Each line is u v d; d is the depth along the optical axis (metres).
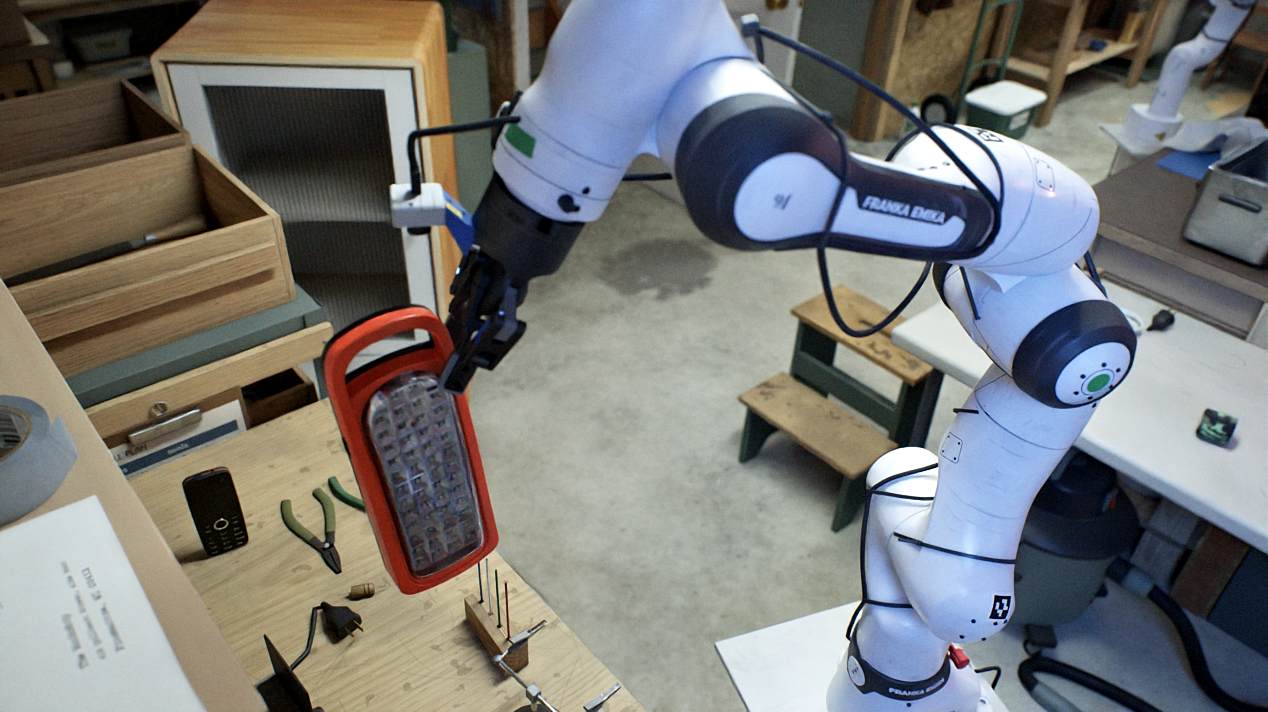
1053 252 0.779
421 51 1.837
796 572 2.375
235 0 2.025
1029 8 4.939
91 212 1.549
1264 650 2.221
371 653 1.128
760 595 2.312
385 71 1.807
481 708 1.075
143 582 0.664
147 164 1.570
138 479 1.347
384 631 1.154
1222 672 2.188
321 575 1.220
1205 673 2.045
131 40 4.952
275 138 2.240
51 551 0.681
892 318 0.806
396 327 0.710
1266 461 1.654
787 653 1.357
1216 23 2.727
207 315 1.426
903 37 4.318
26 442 0.709
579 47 0.600
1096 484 2.008
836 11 4.590
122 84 1.825
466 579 1.223
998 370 0.949
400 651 1.132
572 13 0.606
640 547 2.422
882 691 1.180
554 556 2.387
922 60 4.512
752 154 0.569
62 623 0.632
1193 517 2.250
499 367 3.010
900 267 3.612
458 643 1.144
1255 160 2.104
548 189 0.639
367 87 1.824
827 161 0.588
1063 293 0.817
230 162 2.116
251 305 1.466
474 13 3.049
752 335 3.208
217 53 1.767
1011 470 0.960
